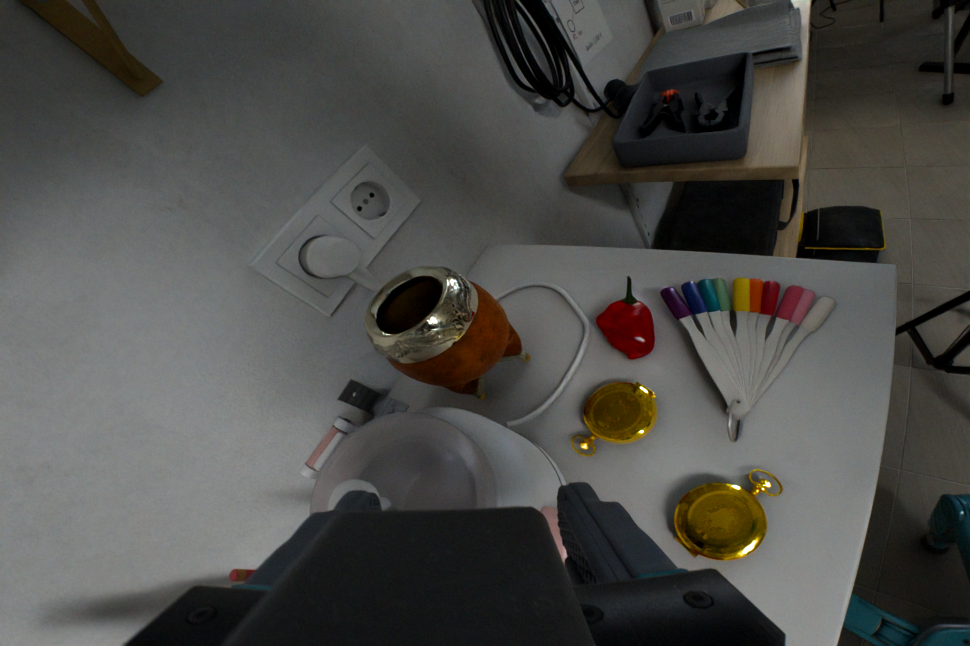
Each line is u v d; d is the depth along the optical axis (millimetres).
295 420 320
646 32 717
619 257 345
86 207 189
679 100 478
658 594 56
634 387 255
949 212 940
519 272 393
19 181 163
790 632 149
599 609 53
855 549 156
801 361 222
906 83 1275
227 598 56
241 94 238
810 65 1612
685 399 246
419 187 376
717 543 178
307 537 96
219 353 265
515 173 480
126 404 221
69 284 189
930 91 1198
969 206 918
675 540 199
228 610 53
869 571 632
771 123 407
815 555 163
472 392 307
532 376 314
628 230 769
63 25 156
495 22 388
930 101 1174
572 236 608
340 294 323
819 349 220
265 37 238
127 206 205
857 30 1608
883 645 434
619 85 573
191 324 247
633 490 227
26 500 182
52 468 192
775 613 156
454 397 338
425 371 257
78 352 198
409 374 269
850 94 1384
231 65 227
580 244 630
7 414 174
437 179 391
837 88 1440
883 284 220
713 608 51
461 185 417
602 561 82
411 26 324
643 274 322
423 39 337
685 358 263
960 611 529
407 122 348
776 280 261
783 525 178
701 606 51
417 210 380
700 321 258
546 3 440
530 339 337
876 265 229
